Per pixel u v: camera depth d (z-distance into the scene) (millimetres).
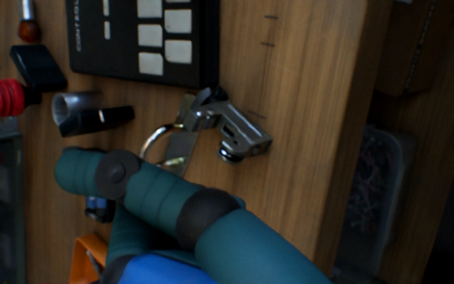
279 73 323
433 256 1202
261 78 334
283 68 320
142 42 379
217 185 381
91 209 488
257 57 333
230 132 340
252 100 343
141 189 153
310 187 322
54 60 515
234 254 130
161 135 367
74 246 508
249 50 337
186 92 384
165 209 149
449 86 921
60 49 503
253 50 334
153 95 415
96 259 520
